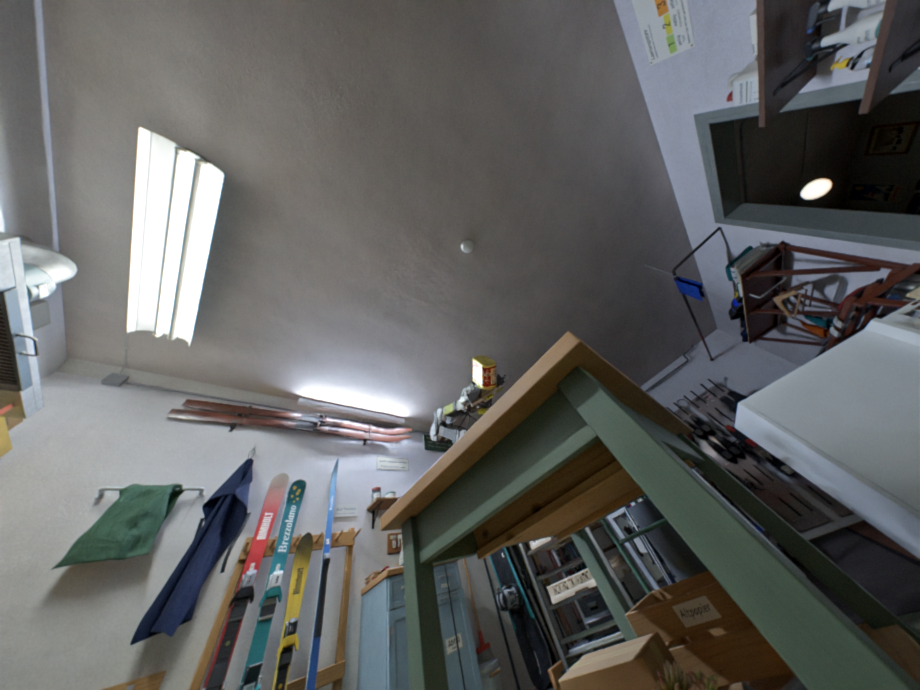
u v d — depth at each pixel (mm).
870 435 772
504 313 2347
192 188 1144
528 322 2517
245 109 1117
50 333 1361
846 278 1654
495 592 2138
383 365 2316
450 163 1474
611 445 347
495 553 2209
